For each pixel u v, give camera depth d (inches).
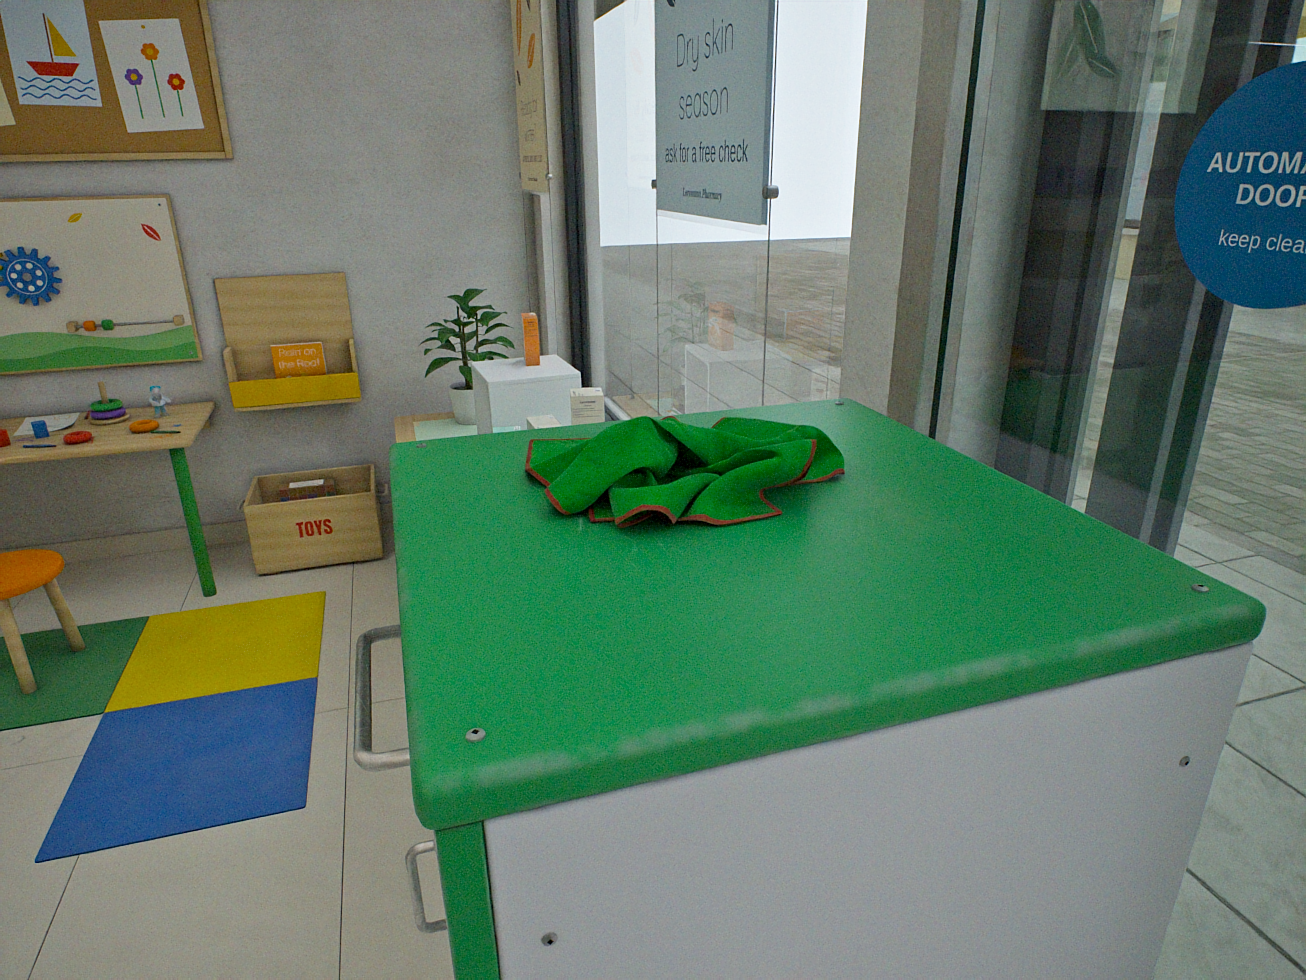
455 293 115.07
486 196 111.93
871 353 37.97
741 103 41.02
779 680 14.23
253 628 94.51
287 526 105.77
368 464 117.80
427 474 23.78
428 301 114.34
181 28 94.93
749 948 15.45
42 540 109.63
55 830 65.64
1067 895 18.13
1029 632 15.60
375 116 104.57
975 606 16.53
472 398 106.39
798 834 14.78
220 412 111.02
